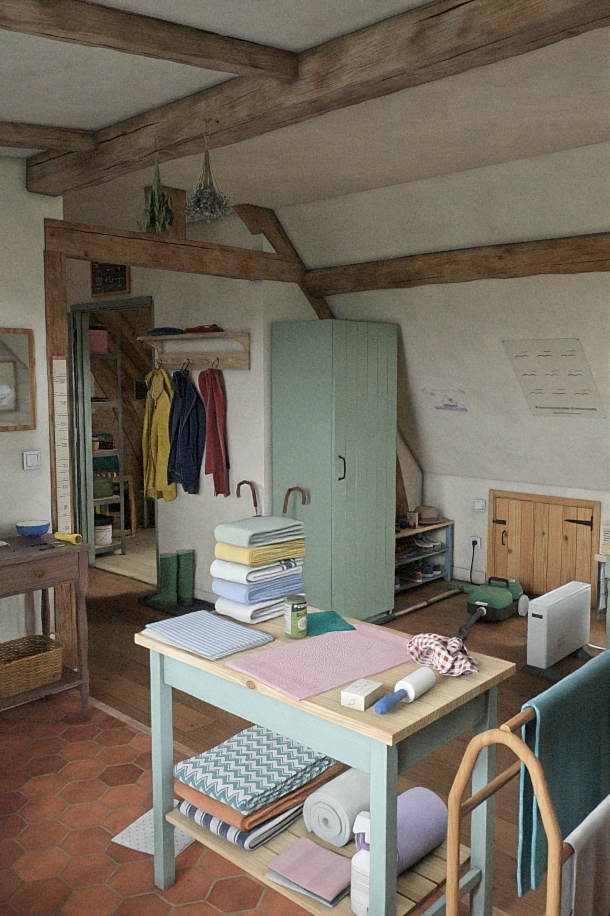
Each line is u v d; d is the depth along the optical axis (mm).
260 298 4588
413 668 1994
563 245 3651
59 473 3656
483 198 3758
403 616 4901
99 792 2846
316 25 2088
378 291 4643
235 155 3436
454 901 1539
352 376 4436
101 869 2405
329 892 1895
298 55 2308
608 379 4235
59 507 3667
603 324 3966
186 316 5068
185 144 2777
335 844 2131
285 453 4625
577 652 4190
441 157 3469
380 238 4306
